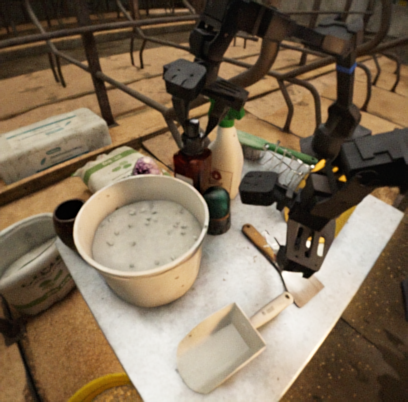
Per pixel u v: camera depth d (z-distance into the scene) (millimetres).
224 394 335
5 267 908
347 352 1069
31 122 2201
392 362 1025
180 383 344
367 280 1338
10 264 929
